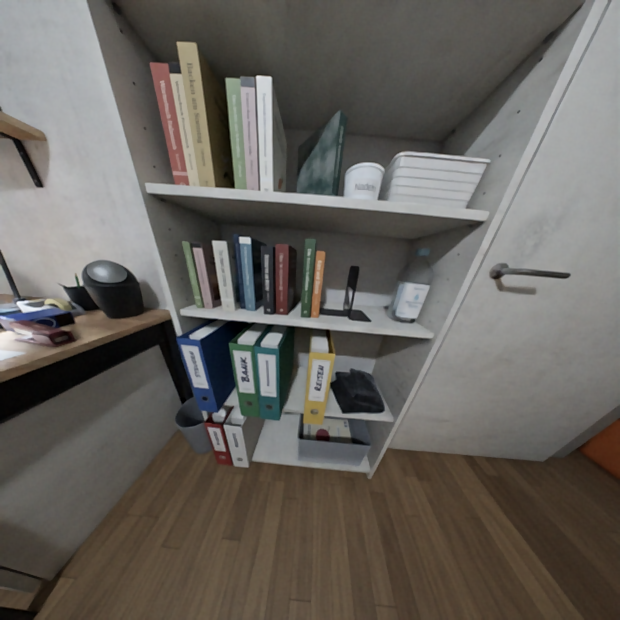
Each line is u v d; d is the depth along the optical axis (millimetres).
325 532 541
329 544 518
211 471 673
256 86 267
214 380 469
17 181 524
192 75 254
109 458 529
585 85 294
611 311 468
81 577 426
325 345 441
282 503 600
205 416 564
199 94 263
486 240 295
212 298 424
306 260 365
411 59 263
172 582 432
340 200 292
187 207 378
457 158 281
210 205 350
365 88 313
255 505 589
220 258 370
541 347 531
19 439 353
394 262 557
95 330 466
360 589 446
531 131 236
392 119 373
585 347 522
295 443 749
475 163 285
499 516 609
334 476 693
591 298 456
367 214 323
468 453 804
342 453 633
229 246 368
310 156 383
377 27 231
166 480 631
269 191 322
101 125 456
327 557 493
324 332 525
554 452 769
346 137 430
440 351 557
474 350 549
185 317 426
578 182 352
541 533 573
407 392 480
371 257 554
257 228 534
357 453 627
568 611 435
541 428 700
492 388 616
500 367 573
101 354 468
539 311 480
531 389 609
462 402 655
